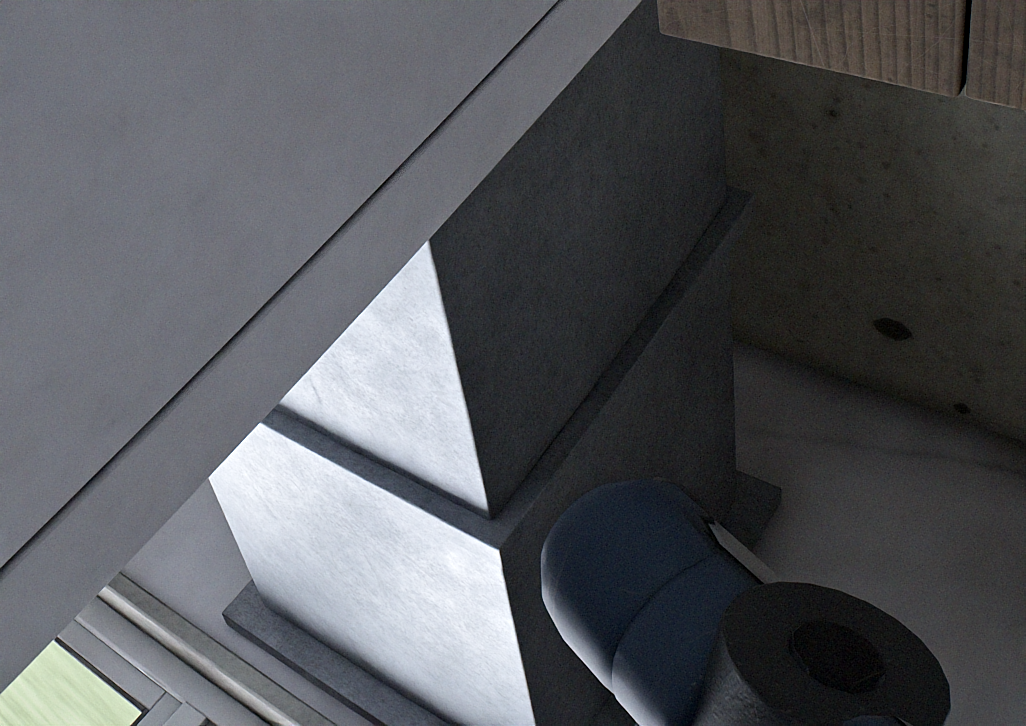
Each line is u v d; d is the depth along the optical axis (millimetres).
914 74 570
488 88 677
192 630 1585
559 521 116
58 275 485
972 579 1349
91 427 515
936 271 1426
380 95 607
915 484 1471
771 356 1696
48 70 460
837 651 94
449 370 934
